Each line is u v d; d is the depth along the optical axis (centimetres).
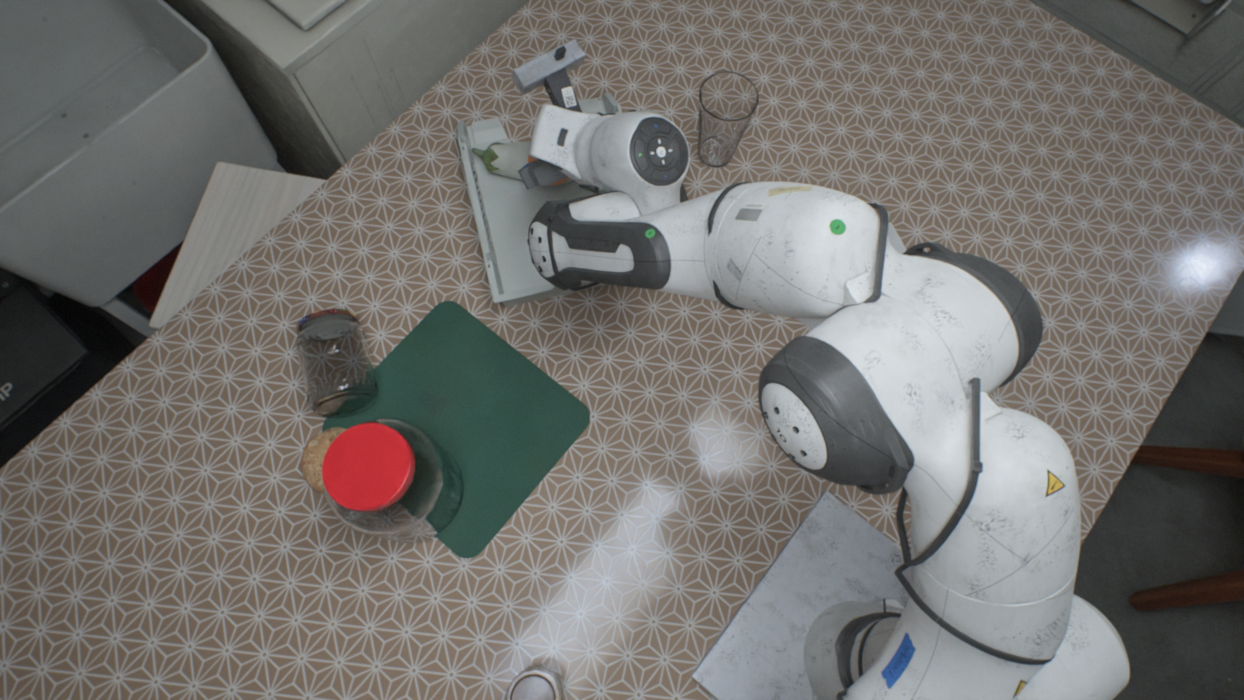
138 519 98.8
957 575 49.0
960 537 47.3
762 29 129.2
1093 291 114.3
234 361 106.4
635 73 125.3
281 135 172.3
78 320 174.3
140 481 100.5
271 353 107.0
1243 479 196.4
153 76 162.5
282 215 136.4
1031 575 46.8
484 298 110.9
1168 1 151.1
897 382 46.4
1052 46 129.9
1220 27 150.0
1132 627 183.1
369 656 94.2
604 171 78.4
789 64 126.9
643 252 63.2
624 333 109.7
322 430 103.3
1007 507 44.7
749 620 95.8
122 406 103.8
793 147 121.3
